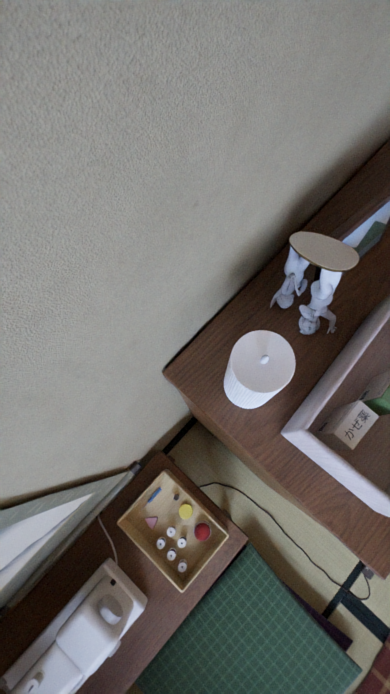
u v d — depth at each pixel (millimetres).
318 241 438
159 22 145
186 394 521
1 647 987
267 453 500
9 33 109
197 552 1052
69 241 192
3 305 187
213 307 524
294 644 1173
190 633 1182
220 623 1186
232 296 569
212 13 162
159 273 305
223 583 1228
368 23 286
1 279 173
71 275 213
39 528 611
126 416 572
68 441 429
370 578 1326
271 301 541
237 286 549
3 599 827
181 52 163
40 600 1018
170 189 232
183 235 291
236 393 437
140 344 390
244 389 382
